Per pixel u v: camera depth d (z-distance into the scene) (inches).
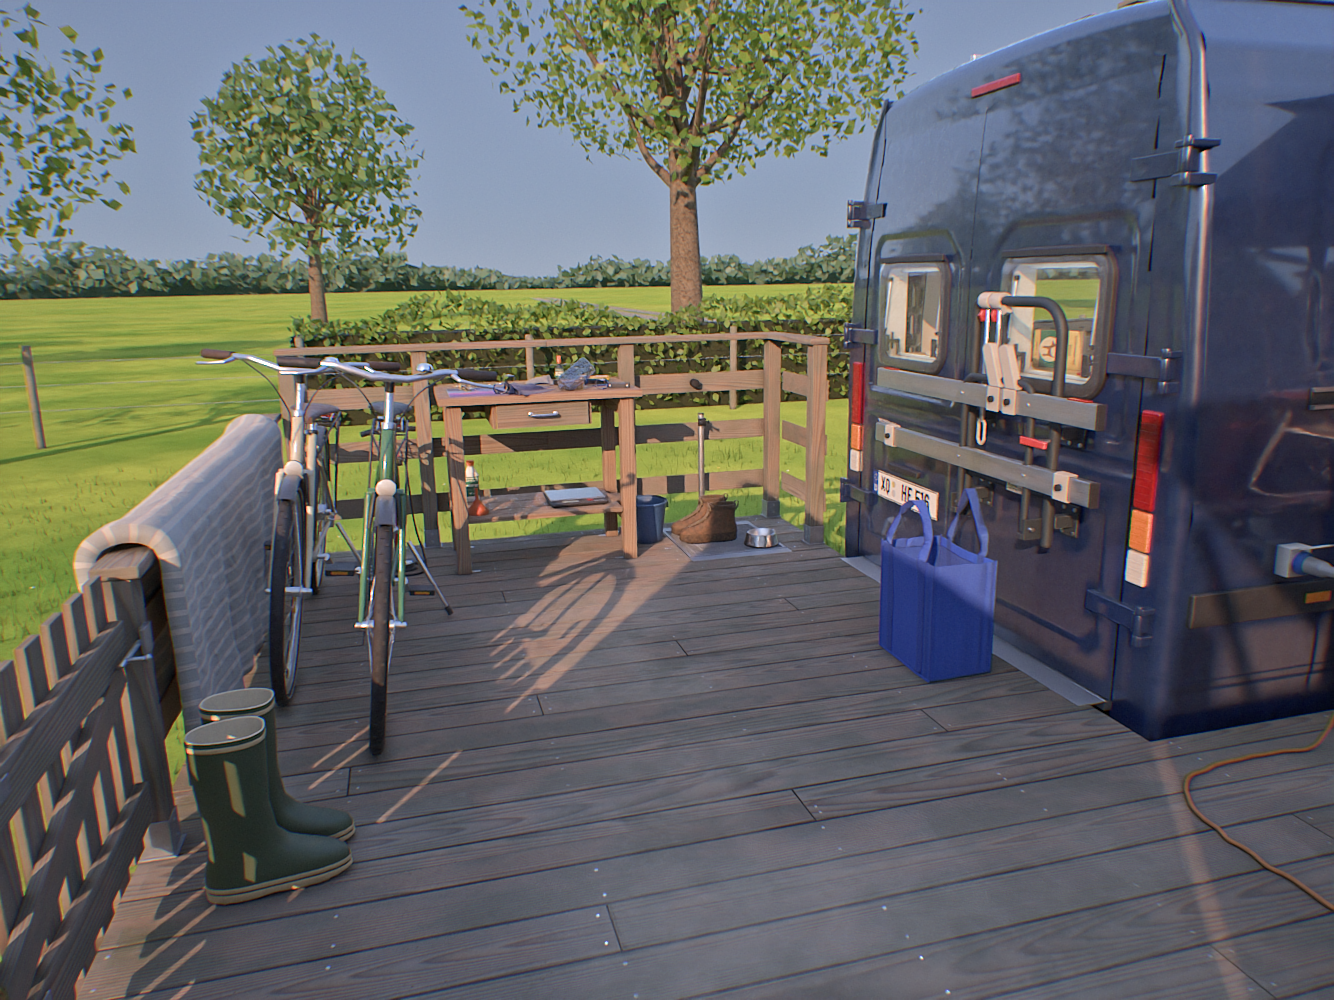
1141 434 101.52
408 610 146.33
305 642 134.00
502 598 151.11
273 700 82.03
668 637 133.33
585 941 72.16
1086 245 107.70
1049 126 113.38
